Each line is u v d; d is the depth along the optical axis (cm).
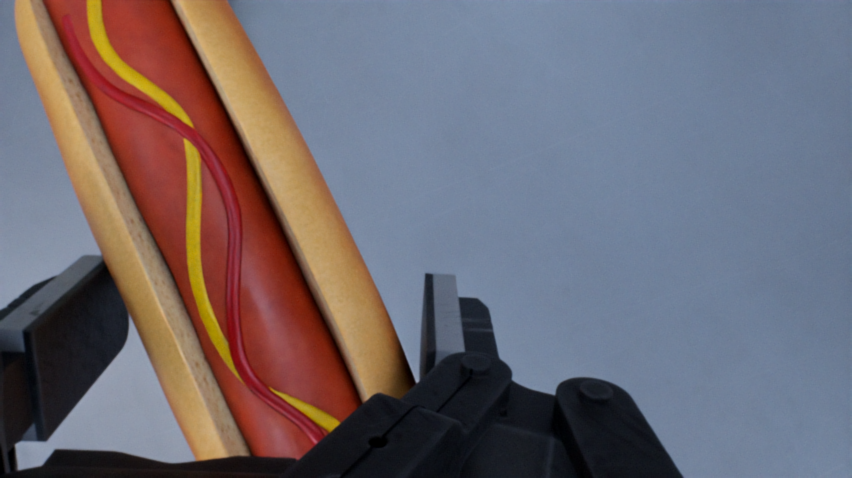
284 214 13.6
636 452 9.5
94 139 13.8
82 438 35.9
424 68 35.1
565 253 37.3
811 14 36.9
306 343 13.6
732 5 36.3
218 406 13.6
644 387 38.9
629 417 10.3
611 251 37.6
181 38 14.5
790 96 37.4
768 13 36.6
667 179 37.3
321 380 13.5
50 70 13.7
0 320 12.7
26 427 12.0
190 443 13.7
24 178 33.8
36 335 11.8
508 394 11.1
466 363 11.1
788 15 36.7
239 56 14.2
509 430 10.7
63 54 14.2
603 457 9.3
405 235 36.2
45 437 12.4
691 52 36.5
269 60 34.2
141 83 13.6
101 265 14.3
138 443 36.3
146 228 14.2
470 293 37.0
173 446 36.5
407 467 8.1
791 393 39.9
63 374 12.9
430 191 36.0
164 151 13.6
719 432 39.8
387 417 9.0
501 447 10.8
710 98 36.9
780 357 39.5
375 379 13.4
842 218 38.7
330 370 13.7
